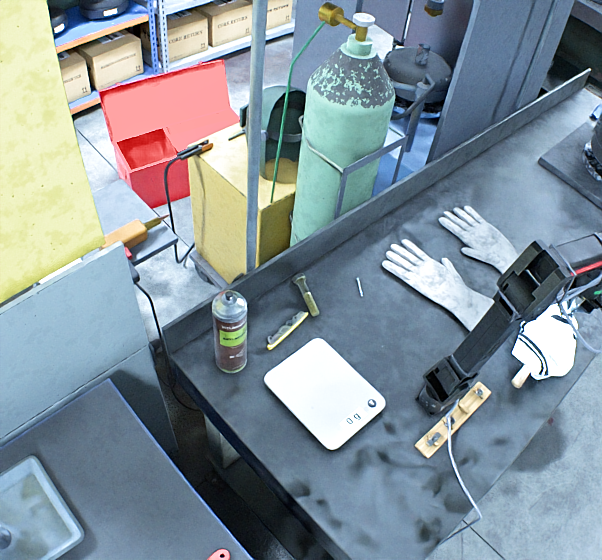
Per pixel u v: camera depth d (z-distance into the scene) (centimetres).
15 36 64.0
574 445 200.6
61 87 74.5
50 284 92.0
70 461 95.8
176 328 112.0
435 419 112.4
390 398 114.8
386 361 120.4
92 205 93.2
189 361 116.5
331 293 131.0
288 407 109.9
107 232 147.9
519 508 183.7
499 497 186.3
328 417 109.1
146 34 329.4
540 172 168.8
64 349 106.0
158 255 244.5
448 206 153.8
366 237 143.3
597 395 215.7
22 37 64.9
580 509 183.4
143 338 124.3
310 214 159.1
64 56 287.8
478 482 104.0
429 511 99.8
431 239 144.9
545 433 203.5
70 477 93.8
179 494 94.3
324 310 127.7
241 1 344.1
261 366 117.2
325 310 127.8
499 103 177.0
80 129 298.2
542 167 170.7
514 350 122.7
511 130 178.9
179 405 200.6
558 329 116.0
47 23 66.2
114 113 248.9
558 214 156.7
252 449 105.5
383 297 131.5
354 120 129.6
